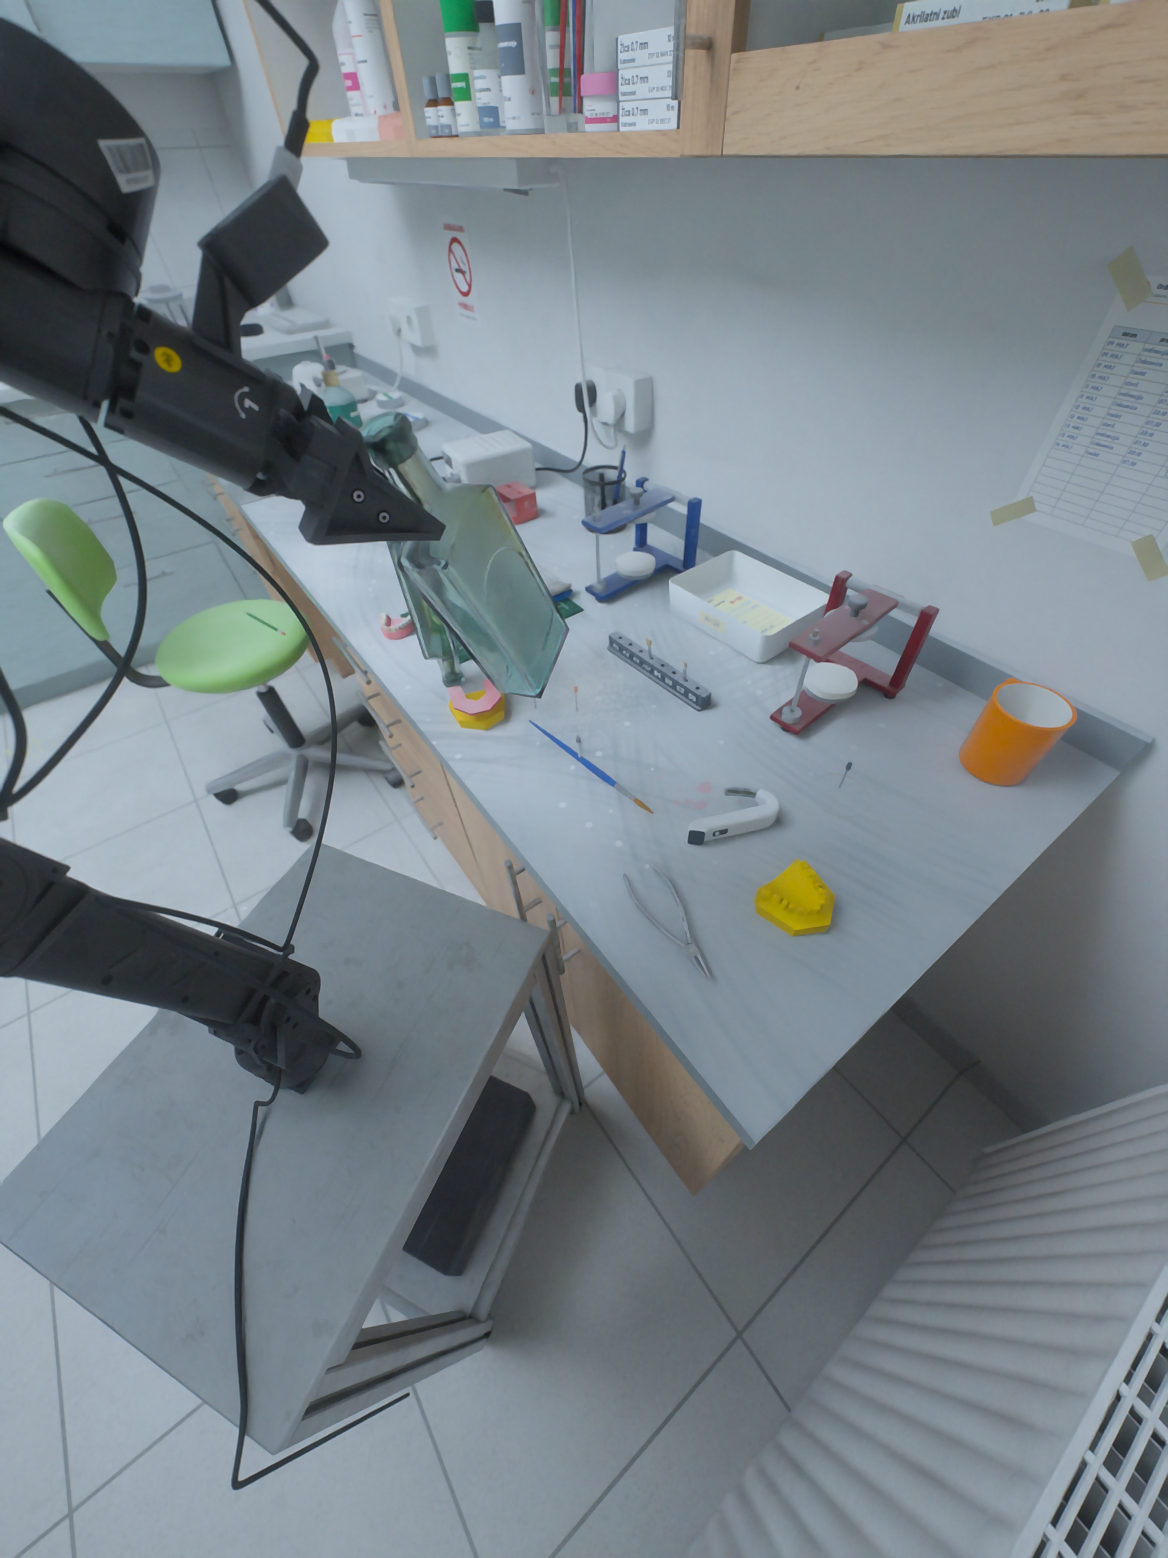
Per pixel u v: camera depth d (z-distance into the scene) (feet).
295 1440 1.286
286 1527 2.679
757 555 3.130
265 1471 1.318
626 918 1.851
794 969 1.726
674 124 1.773
